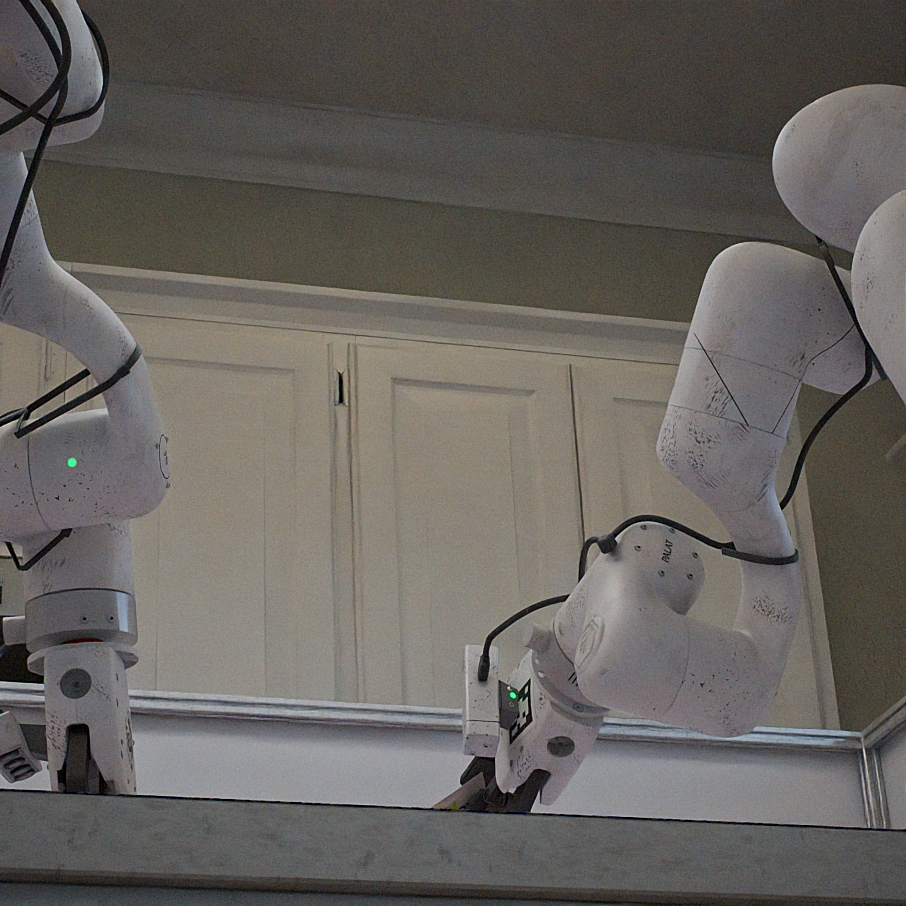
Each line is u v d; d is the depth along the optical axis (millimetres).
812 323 1457
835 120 1358
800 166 1378
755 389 1444
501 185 3604
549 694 1576
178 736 2218
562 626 1557
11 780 1468
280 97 3486
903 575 3475
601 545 1503
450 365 3045
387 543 2888
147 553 2796
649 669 1441
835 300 1466
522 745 1599
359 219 3525
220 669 2743
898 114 1332
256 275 3423
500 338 3104
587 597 1532
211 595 2788
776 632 1476
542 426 3038
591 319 3128
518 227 3600
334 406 2989
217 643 2759
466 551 2914
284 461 2913
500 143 3587
